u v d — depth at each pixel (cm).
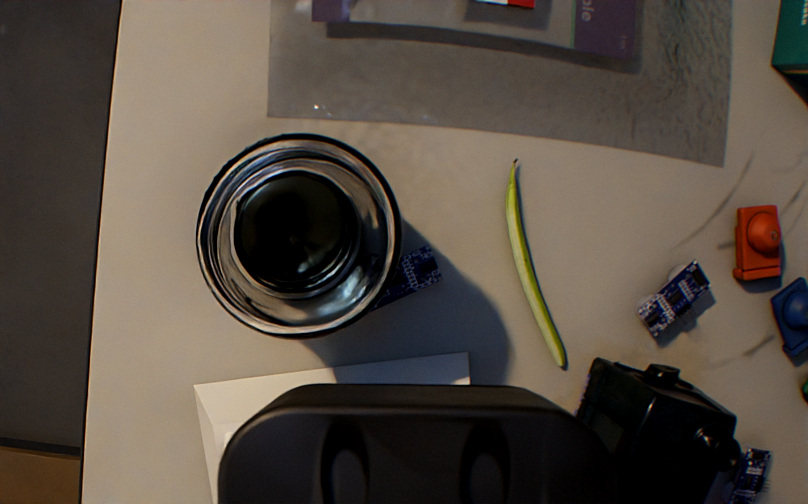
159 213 37.1
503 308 38.1
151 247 37.9
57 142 118.0
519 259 36.2
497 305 38.1
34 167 119.9
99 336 40.0
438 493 8.1
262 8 32.6
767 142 32.8
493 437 7.9
